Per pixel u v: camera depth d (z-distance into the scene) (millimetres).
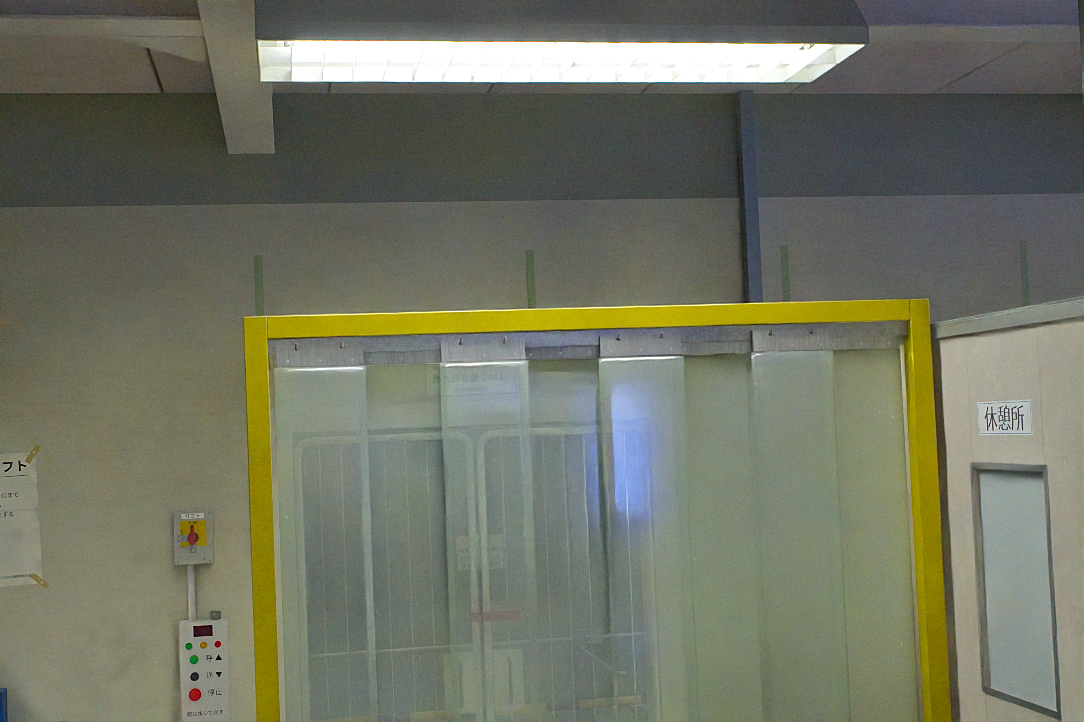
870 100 5174
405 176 4864
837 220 5129
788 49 3205
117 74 4473
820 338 3392
